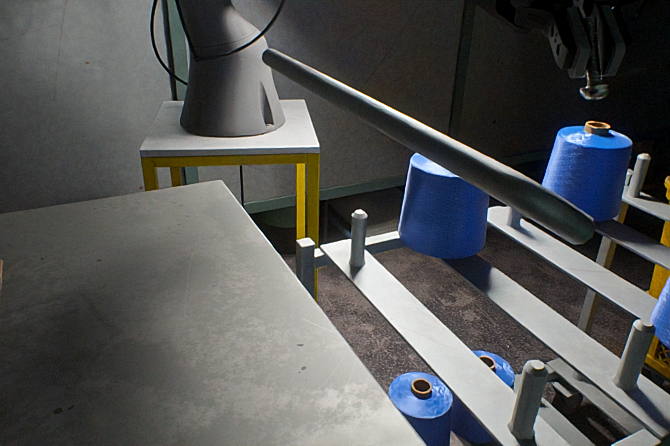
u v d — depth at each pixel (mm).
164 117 1311
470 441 1203
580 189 997
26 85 1421
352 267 872
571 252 933
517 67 2131
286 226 2122
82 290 557
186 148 1130
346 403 433
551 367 1412
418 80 1953
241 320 522
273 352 483
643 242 971
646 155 1104
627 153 978
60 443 392
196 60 1165
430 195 851
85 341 489
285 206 1915
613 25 307
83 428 405
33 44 1389
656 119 2661
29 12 1357
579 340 728
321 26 1708
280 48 1679
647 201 1126
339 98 541
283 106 1421
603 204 1002
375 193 2413
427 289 1991
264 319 524
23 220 685
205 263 609
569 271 879
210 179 1759
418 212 874
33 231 662
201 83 1181
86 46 1444
